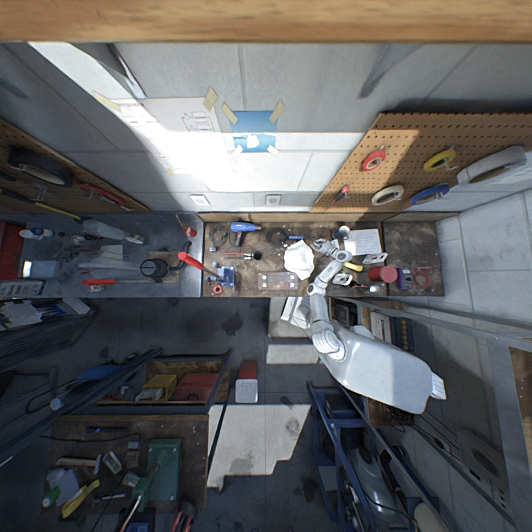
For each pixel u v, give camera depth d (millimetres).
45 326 1311
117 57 236
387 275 785
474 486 746
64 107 308
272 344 1695
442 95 290
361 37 115
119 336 1699
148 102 299
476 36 115
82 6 102
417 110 316
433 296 935
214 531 1501
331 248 672
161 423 830
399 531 820
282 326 1716
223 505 1525
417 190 581
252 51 232
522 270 617
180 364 1481
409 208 769
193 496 793
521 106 309
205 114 322
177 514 720
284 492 1539
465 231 788
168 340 1696
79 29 111
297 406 1627
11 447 704
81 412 896
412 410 478
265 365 1670
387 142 373
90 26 110
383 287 875
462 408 802
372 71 254
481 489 733
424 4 101
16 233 921
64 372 1656
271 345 1694
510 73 259
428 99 296
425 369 495
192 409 914
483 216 724
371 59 241
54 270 851
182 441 821
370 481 946
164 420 834
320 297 711
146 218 856
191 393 1269
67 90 280
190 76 261
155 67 250
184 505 727
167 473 773
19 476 1547
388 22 108
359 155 413
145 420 834
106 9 103
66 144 394
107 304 1737
